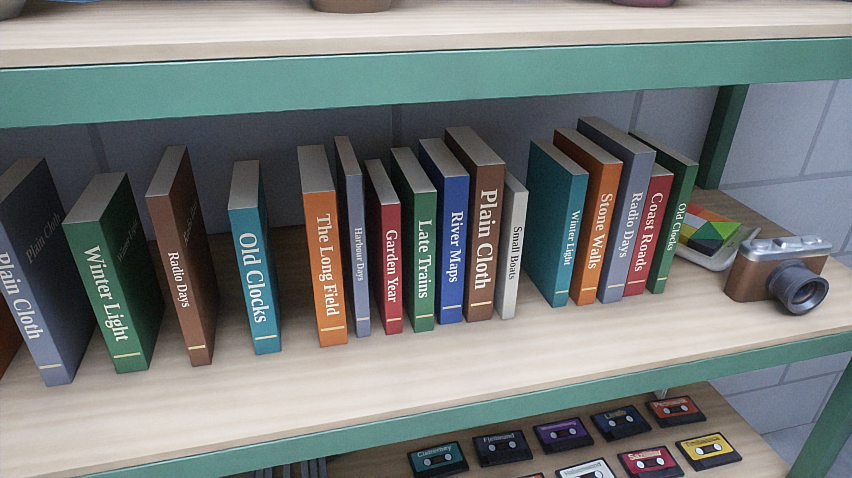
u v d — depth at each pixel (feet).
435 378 2.036
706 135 3.461
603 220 2.224
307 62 1.250
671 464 3.220
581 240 2.326
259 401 1.926
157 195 1.709
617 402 3.677
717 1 1.990
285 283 2.559
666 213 2.354
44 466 1.681
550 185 2.291
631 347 2.200
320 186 1.873
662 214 2.305
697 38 1.474
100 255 1.784
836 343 2.378
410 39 1.288
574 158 2.303
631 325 2.322
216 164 2.796
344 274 2.632
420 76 1.331
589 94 3.132
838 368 5.291
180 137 2.686
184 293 1.901
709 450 3.309
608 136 2.247
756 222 3.156
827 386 5.412
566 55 1.398
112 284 1.845
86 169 2.653
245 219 1.835
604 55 1.424
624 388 2.155
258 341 2.097
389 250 2.039
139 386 1.979
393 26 1.383
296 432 1.836
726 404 3.672
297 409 1.897
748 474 3.198
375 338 2.228
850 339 2.391
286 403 1.920
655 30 1.432
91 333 2.211
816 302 2.353
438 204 2.088
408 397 1.952
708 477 3.178
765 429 5.524
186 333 1.984
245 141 2.775
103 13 1.531
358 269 2.062
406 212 2.114
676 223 2.333
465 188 2.003
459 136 2.218
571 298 2.477
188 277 1.875
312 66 1.257
